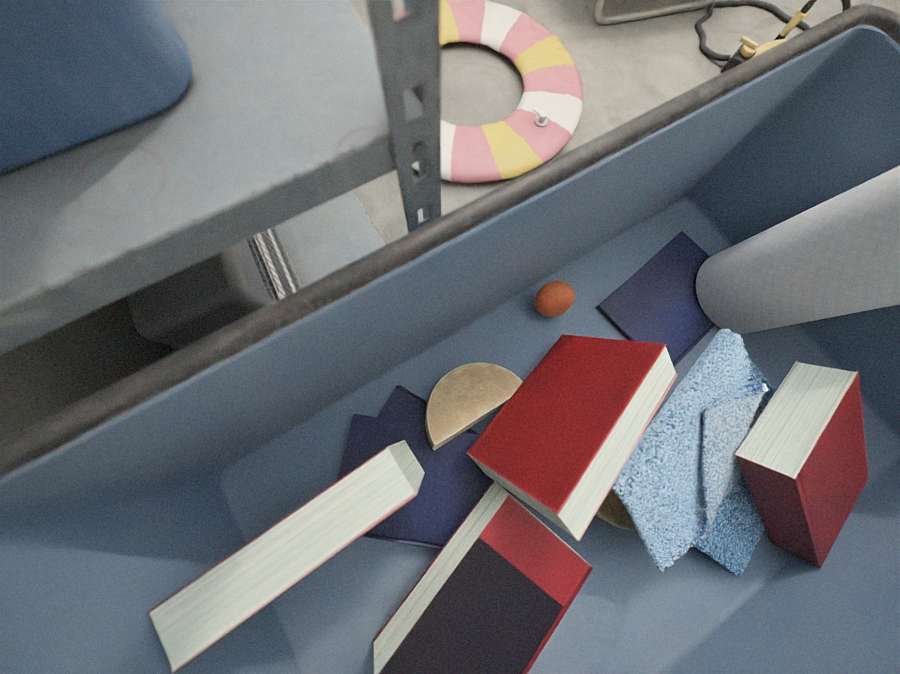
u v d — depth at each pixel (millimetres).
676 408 315
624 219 446
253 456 405
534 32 938
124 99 175
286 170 187
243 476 399
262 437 384
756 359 474
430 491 387
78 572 225
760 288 391
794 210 427
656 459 304
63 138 175
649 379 322
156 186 180
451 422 381
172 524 308
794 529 353
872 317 415
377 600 376
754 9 1076
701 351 472
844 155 364
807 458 296
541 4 1026
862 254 300
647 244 510
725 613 391
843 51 324
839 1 1110
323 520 258
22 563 202
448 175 822
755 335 483
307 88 202
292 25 214
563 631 379
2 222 170
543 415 349
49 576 210
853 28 304
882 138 336
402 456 316
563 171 239
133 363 527
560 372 385
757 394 329
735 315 437
